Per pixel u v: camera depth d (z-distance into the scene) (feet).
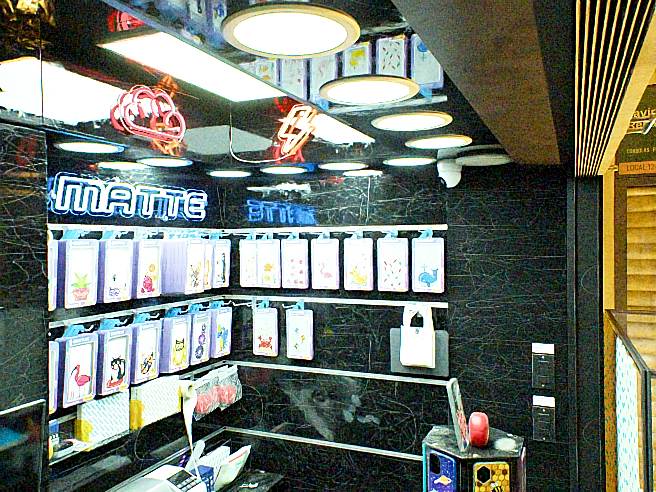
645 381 4.513
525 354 6.370
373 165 6.875
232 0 2.176
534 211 6.310
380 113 4.091
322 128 6.461
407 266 6.815
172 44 4.547
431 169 6.776
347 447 7.288
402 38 2.591
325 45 2.644
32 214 4.436
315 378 7.448
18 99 4.341
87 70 4.943
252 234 7.758
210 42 2.626
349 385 7.251
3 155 4.222
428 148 5.562
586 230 6.032
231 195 7.948
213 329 7.487
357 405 7.210
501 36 2.129
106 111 5.134
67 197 5.459
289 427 7.618
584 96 2.790
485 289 6.537
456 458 4.053
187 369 7.266
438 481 4.152
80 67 4.875
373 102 3.720
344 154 6.353
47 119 4.569
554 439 6.247
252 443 7.860
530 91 2.917
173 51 4.711
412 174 6.872
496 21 1.985
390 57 2.853
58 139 5.058
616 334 6.275
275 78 3.199
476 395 6.598
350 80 3.201
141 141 5.539
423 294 6.837
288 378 7.614
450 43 2.194
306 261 7.390
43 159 4.529
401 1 1.808
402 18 2.361
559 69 2.553
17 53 4.340
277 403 7.689
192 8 2.250
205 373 7.619
